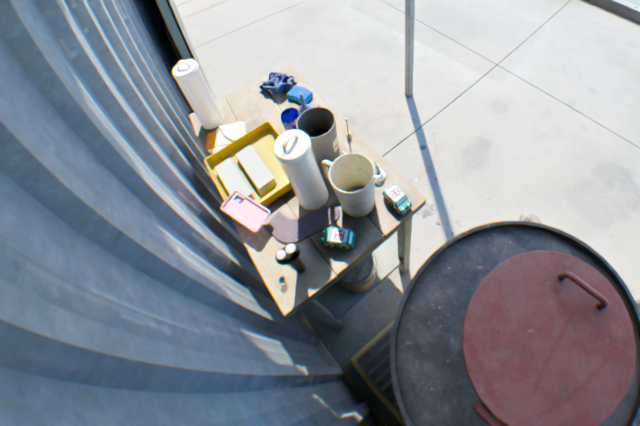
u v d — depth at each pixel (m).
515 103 2.423
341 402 0.753
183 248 0.559
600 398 0.302
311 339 1.047
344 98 2.507
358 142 1.150
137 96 0.762
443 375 0.457
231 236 1.002
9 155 0.192
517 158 2.008
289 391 0.503
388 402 0.879
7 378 0.074
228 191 0.929
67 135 0.343
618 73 2.660
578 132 2.149
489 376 0.359
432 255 0.654
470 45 3.064
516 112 2.346
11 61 0.265
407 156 2.058
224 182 0.955
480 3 3.751
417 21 3.432
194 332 0.364
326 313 0.960
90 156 0.386
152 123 0.819
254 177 0.979
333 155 1.045
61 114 0.348
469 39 3.146
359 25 3.382
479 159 2.020
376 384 0.923
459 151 2.080
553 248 0.656
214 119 1.172
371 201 0.890
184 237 0.607
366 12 3.603
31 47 0.299
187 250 0.573
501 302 0.455
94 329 0.164
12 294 0.109
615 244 1.455
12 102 0.241
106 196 0.371
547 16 3.502
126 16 1.086
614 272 0.572
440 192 1.834
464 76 2.701
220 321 0.484
